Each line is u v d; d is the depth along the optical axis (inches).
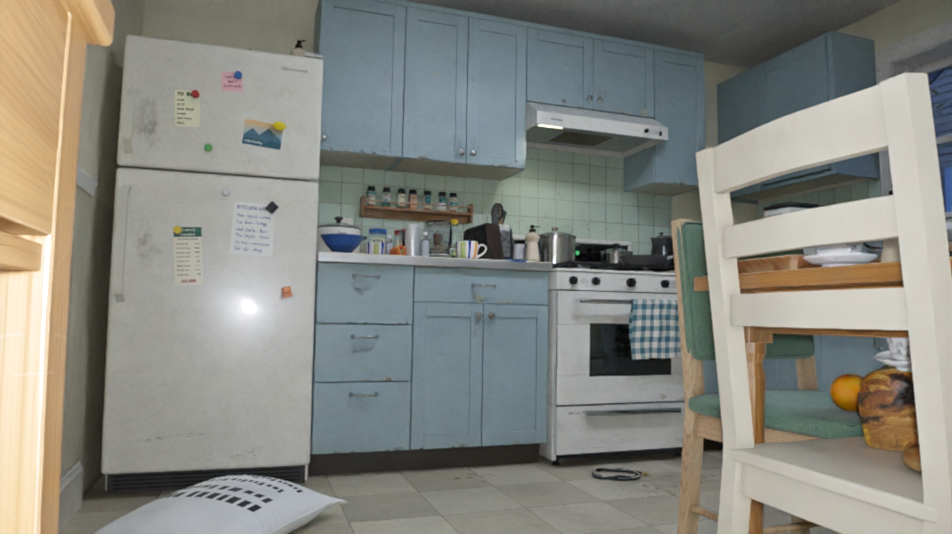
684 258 65.40
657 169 140.53
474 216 139.53
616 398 117.68
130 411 89.35
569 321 115.56
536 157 145.17
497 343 114.47
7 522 10.60
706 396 62.01
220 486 76.55
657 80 142.01
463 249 113.73
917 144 28.75
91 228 88.99
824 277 40.73
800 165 34.75
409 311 109.39
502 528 81.09
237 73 95.92
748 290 50.08
